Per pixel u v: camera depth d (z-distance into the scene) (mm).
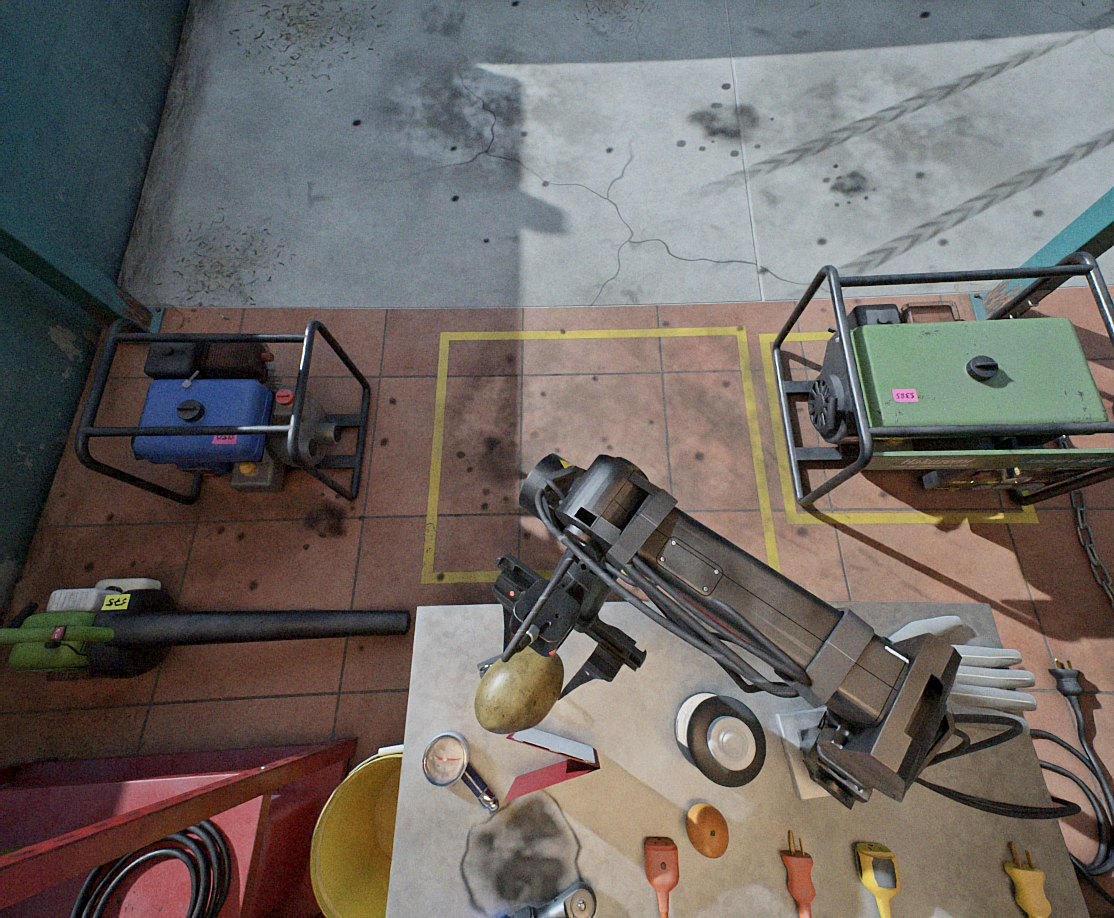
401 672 1497
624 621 807
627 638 558
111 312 1731
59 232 1758
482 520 1635
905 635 780
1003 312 1668
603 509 433
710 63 2260
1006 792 738
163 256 1959
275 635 1410
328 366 1816
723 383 1782
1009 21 2293
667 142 2129
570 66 2264
